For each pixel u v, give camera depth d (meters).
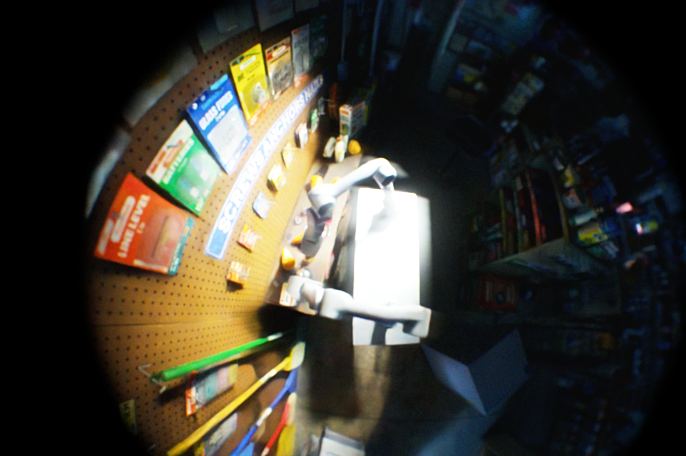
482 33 1.522
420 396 1.646
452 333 1.592
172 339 0.273
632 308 1.312
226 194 0.413
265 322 0.850
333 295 0.440
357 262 0.934
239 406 0.578
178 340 0.294
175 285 0.287
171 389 0.243
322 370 1.550
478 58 1.979
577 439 1.266
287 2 0.187
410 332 0.434
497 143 2.316
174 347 0.277
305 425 1.373
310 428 1.374
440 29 2.500
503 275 1.725
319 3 0.299
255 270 0.685
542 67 2.388
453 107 2.862
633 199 1.421
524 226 1.145
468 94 2.573
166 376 0.197
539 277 1.405
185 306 0.323
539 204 1.057
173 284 0.280
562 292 2.345
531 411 1.799
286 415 1.107
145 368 0.180
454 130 1.568
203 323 0.396
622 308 1.390
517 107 2.377
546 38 1.441
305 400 1.444
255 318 0.737
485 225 1.677
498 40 1.531
